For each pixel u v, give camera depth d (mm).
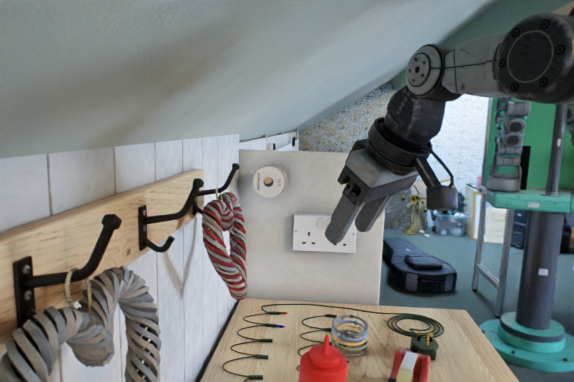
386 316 1057
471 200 5138
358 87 2334
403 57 1959
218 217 596
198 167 745
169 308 630
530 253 2408
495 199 2359
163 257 598
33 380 217
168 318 628
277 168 999
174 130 546
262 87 609
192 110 491
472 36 2369
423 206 5271
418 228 5326
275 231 1117
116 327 466
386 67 1968
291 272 1131
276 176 982
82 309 294
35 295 300
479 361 863
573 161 3217
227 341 911
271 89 673
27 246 290
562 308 3103
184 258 690
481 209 3278
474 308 3059
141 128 435
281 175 981
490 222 4888
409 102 374
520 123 2265
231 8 266
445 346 919
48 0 158
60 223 327
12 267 277
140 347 351
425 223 5342
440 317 1060
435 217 5399
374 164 398
